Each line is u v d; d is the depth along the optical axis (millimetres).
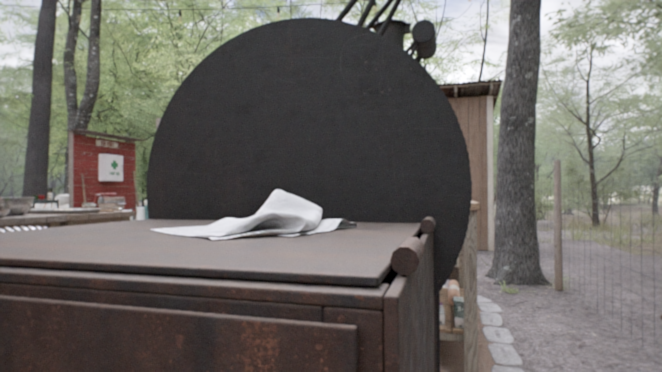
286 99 756
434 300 685
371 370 213
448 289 2962
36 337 265
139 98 11888
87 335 253
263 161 768
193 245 365
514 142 4372
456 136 673
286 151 755
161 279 254
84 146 6998
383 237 423
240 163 781
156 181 832
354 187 720
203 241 396
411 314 279
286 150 755
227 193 788
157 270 263
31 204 2305
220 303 237
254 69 774
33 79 9342
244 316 228
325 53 735
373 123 711
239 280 250
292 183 751
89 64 10180
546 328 2927
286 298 226
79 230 526
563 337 2743
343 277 230
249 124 776
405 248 258
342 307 219
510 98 4365
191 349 233
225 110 790
